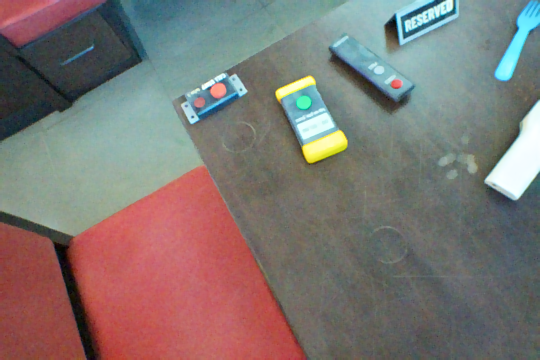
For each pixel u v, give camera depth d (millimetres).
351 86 659
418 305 512
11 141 1740
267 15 1741
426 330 499
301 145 614
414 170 582
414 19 649
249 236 591
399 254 541
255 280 848
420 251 537
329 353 510
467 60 636
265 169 629
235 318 822
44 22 1398
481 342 483
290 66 698
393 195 574
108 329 865
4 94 1570
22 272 712
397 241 548
